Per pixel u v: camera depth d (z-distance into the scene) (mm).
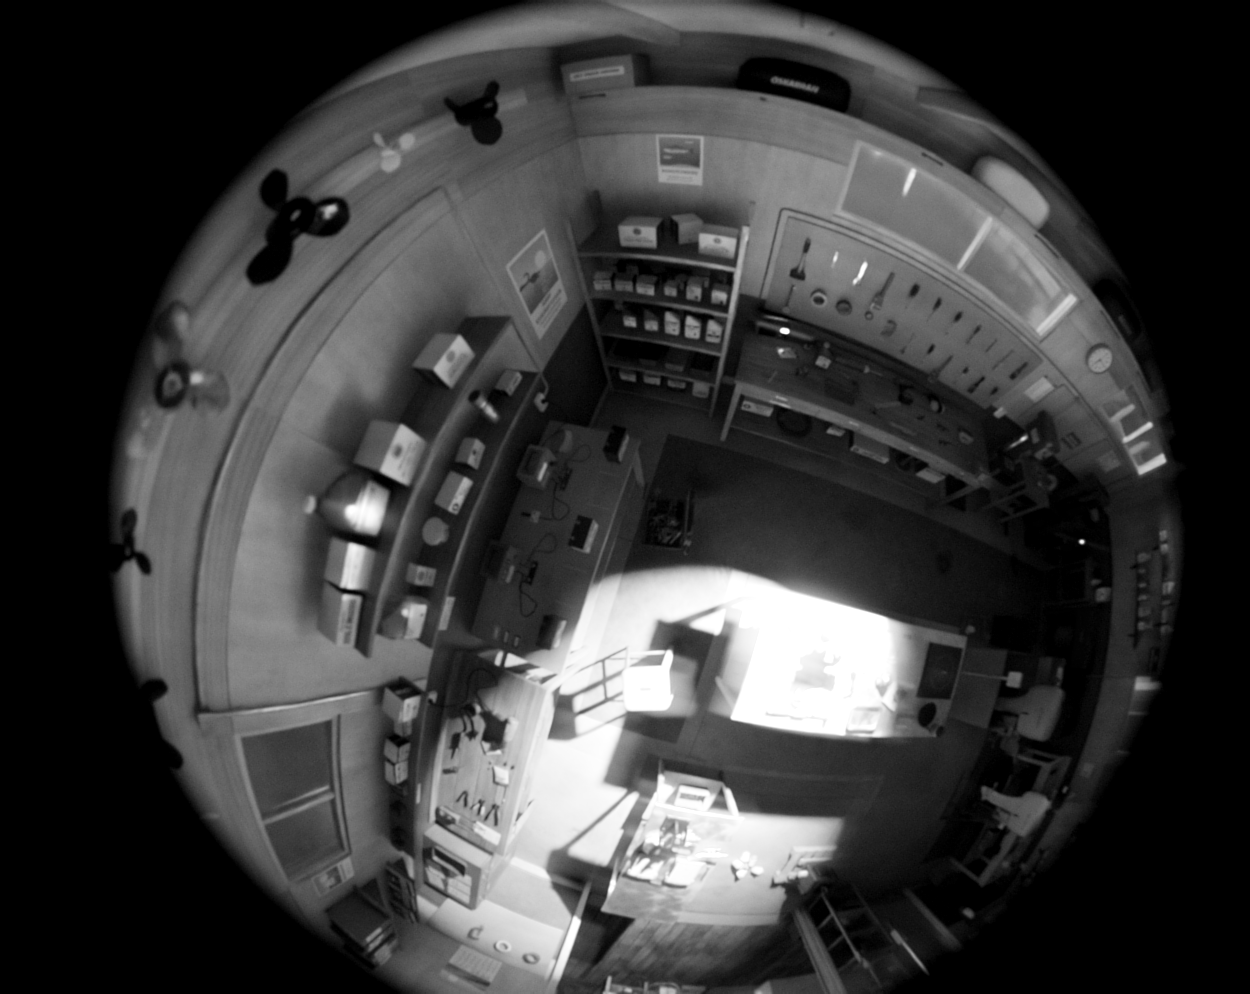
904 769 1907
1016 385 1270
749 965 1110
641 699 1772
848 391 1911
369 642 753
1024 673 1437
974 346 1283
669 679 2383
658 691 1779
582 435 2076
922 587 2373
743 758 2159
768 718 1505
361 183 306
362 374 716
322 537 721
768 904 1573
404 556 1152
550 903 1417
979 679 1623
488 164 652
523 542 1923
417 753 1070
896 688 1448
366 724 928
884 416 1861
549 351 1807
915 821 1654
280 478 523
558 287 1589
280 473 520
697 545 2634
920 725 1318
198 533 255
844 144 602
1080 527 1418
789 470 2742
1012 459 1743
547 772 2209
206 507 278
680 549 2636
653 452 2861
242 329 248
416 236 626
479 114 362
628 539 2684
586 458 2032
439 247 744
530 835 2010
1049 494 1667
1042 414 1205
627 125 823
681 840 1285
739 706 1538
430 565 1228
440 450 1225
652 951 1383
